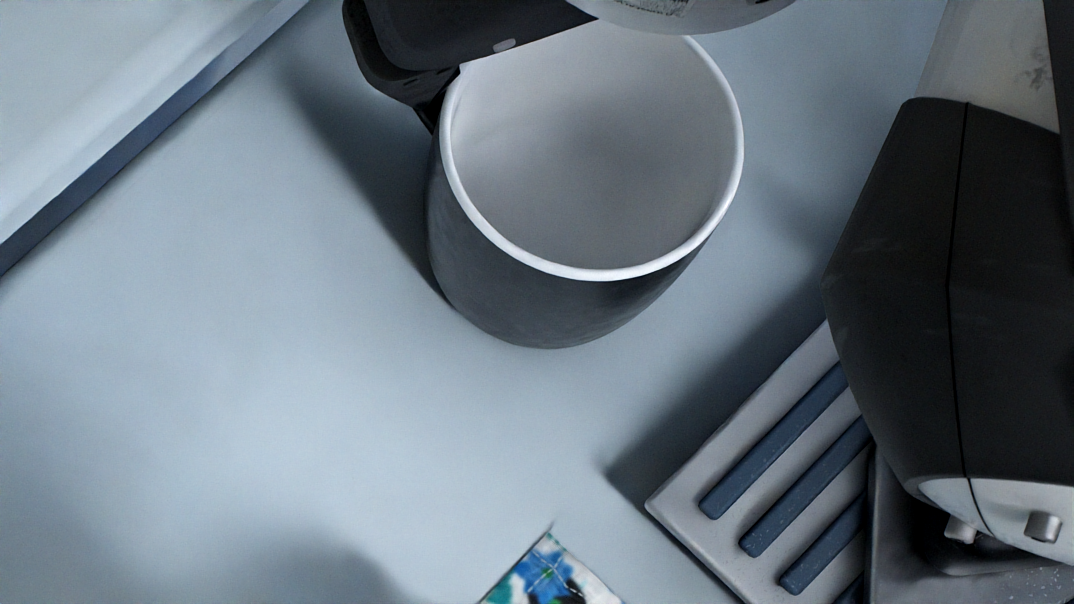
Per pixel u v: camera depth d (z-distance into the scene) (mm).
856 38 645
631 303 557
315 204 626
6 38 534
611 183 620
